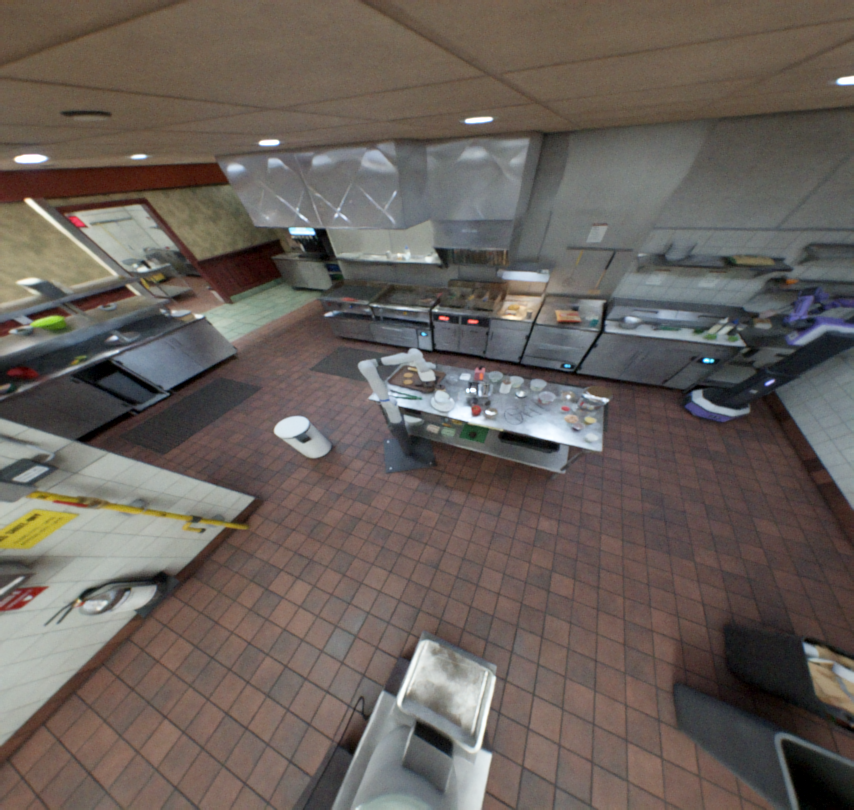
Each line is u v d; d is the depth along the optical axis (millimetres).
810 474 2326
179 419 3260
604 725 1373
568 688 1473
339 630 1706
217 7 258
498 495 2331
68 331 2916
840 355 2261
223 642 1690
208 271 5457
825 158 1858
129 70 392
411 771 823
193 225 4996
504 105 866
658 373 2979
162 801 1270
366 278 4088
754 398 2479
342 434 2952
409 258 3397
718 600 1723
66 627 1415
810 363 2075
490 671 1018
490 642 1631
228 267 5752
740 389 2468
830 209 2042
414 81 539
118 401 3115
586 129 2101
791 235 2226
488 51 411
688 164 2082
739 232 2313
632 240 2605
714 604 1709
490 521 2168
